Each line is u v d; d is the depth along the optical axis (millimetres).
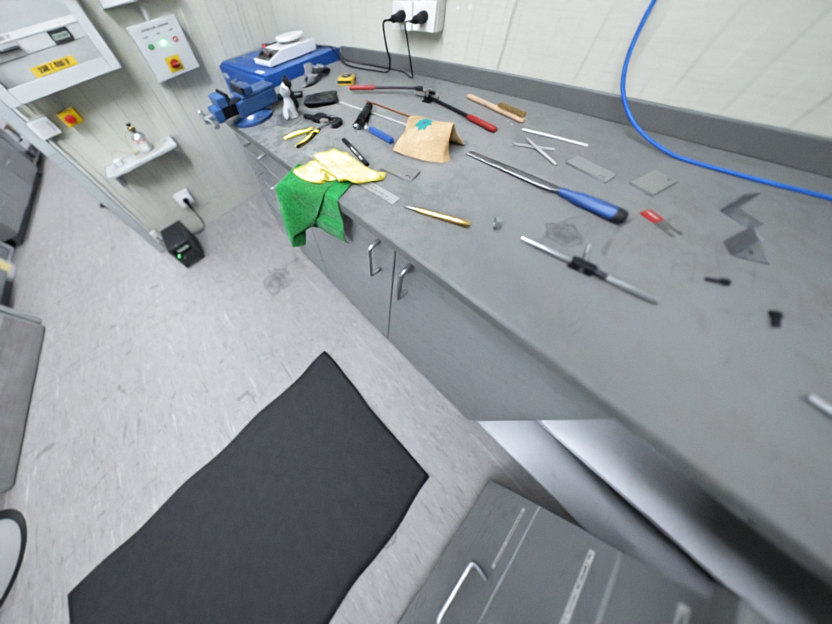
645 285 322
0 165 2305
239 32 1345
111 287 1588
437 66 854
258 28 1395
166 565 746
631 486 433
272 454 914
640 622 245
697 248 343
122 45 1068
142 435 1011
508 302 341
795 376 235
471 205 468
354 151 621
